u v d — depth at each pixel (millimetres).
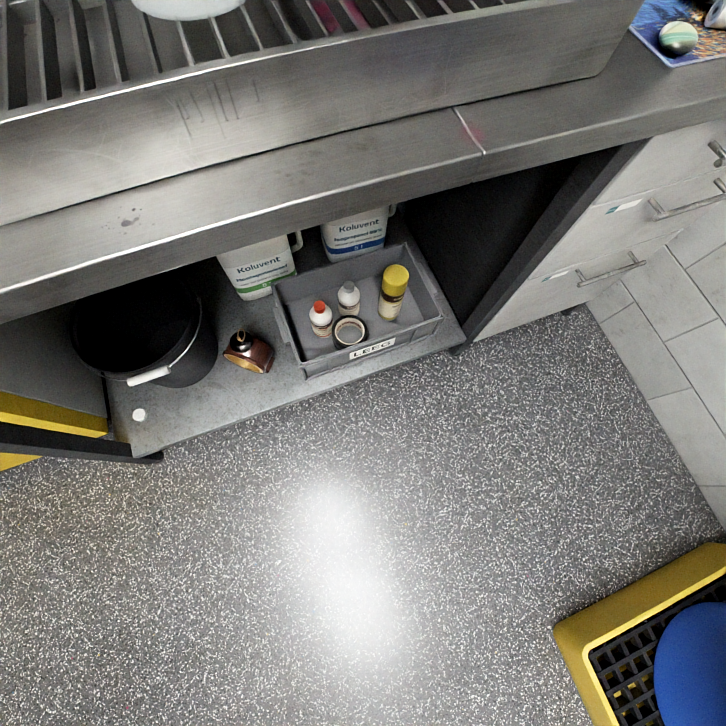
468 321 988
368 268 1029
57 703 859
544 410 1144
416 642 927
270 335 1023
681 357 995
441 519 1031
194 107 235
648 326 1064
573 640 848
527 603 962
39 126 210
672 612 833
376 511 1034
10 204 246
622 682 785
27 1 248
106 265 258
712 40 361
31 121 206
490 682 899
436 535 1016
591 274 876
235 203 271
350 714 871
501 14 243
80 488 1031
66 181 247
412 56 255
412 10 247
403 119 306
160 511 1018
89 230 261
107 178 257
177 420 938
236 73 225
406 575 980
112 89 206
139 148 246
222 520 1015
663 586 899
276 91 245
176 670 891
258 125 263
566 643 868
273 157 288
